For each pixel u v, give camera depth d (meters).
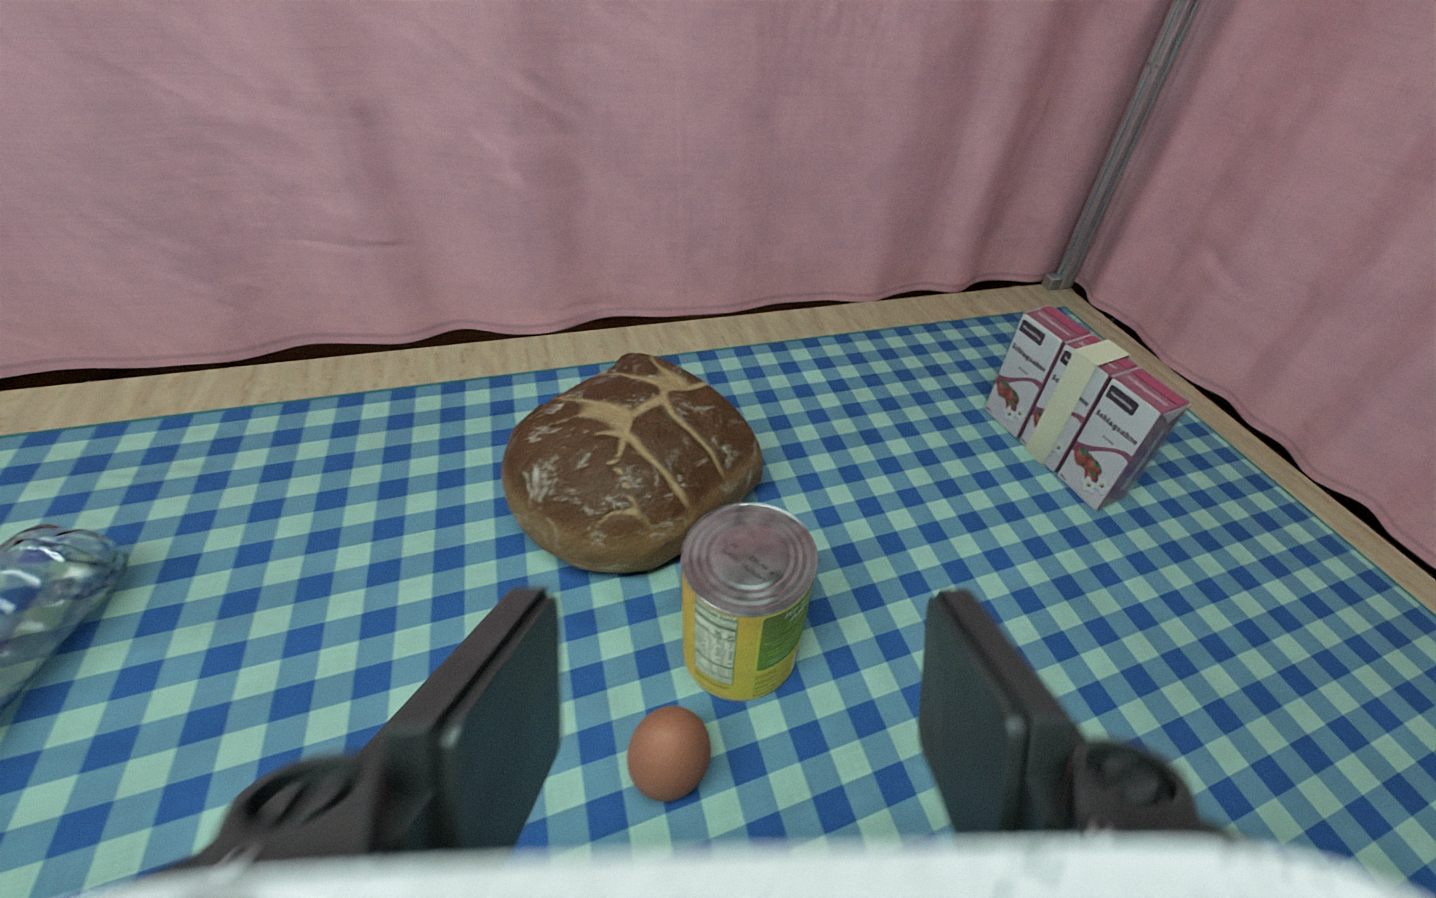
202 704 0.346
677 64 0.529
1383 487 0.584
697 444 0.439
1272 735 0.413
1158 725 0.408
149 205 0.458
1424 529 0.550
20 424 0.471
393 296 0.566
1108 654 0.442
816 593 0.449
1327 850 0.364
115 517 0.423
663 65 0.526
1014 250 0.830
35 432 0.466
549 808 0.330
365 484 0.469
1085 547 0.514
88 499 0.430
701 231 0.634
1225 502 0.577
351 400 0.532
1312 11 0.568
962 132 0.679
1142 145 0.753
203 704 0.346
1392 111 0.525
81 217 0.450
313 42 0.435
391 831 0.064
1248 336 0.668
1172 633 0.462
